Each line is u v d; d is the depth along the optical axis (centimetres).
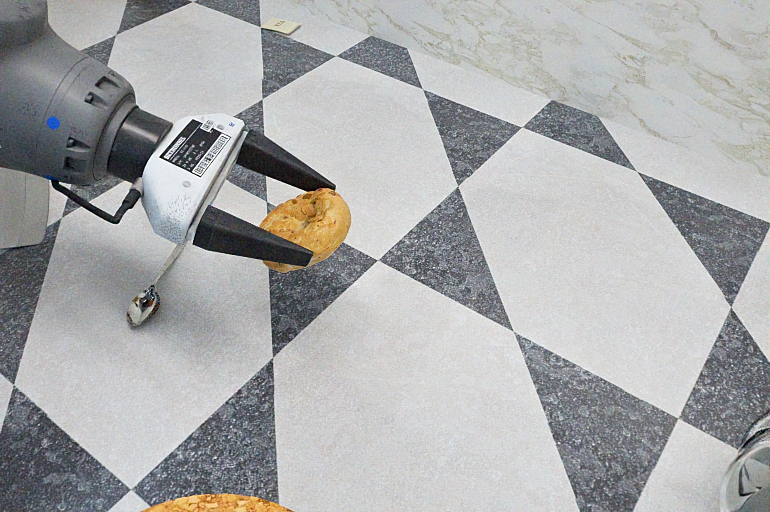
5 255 70.7
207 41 106.6
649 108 87.6
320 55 103.9
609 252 72.8
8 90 47.9
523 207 78.1
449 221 76.0
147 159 52.2
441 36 100.9
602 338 64.1
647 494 52.7
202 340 63.0
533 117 92.1
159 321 64.6
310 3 113.1
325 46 106.0
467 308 66.5
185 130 55.0
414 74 100.1
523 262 71.4
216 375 60.1
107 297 66.7
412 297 67.5
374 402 58.4
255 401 58.2
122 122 52.0
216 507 24.9
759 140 81.4
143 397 58.3
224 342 62.9
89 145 50.2
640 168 84.1
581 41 88.1
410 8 101.5
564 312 66.4
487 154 85.6
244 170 82.2
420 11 100.7
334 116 91.4
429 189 80.2
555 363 61.8
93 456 54.1
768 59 75.8
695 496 52.6
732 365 62.0
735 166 84.8
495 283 69.1
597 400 59.0
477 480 53.3
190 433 55.8
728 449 55.7
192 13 113.9
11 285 67.6
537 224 75.9
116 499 51.6
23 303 65.9
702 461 54.8
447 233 74.5
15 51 47.9
